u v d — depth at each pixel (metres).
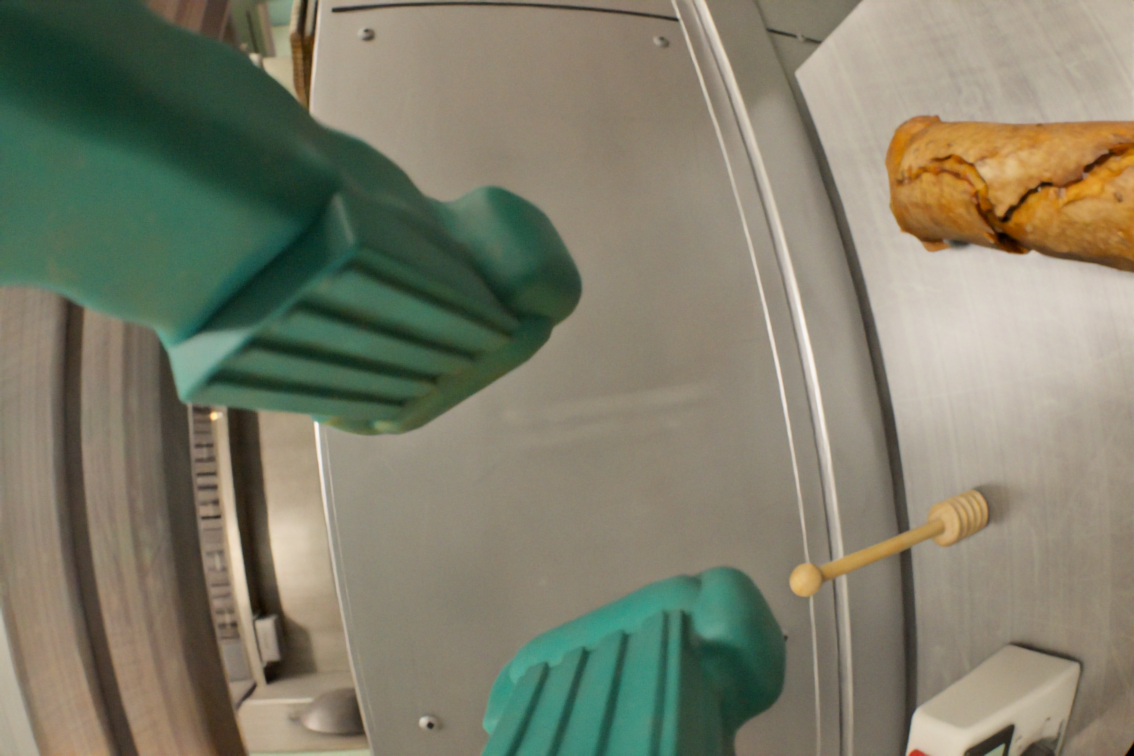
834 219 0.309
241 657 2.308
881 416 0.289
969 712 0.156
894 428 0.298
